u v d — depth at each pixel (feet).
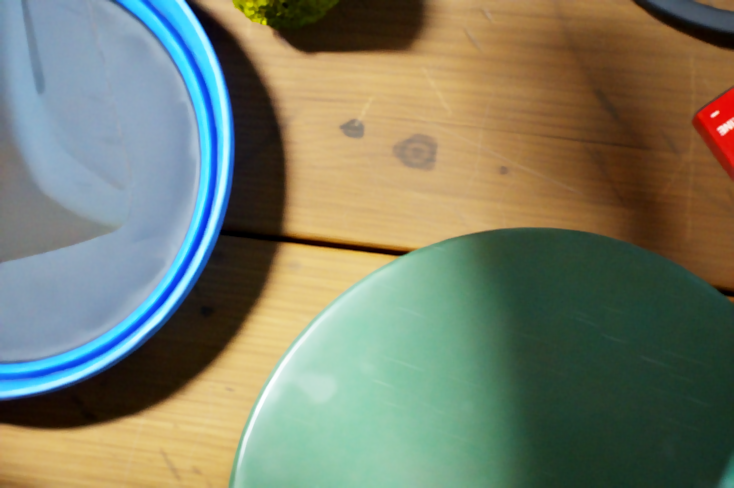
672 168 2.213
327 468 1.894
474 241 1.923
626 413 1.889
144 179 2.222
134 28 2.253
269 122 2.239
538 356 1.901
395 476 1.889
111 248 2.212
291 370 1.912
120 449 2.192
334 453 1.896
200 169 2.224
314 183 2.227
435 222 2.215
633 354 1.898
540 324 1.906
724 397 1.889
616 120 2.224
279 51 2.250
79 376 2.093
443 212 2.216
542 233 1.922
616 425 1.887
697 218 2.204
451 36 2.245
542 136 2.224
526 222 2.211
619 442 1.884
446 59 2.241
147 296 2.206
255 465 1.899
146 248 2.213
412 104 2.235
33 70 1.222
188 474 2.185
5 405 2.204
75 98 1.262
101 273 2.209
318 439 1.899
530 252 1.919
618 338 1.901
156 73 2.243
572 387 1.894
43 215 1.193
